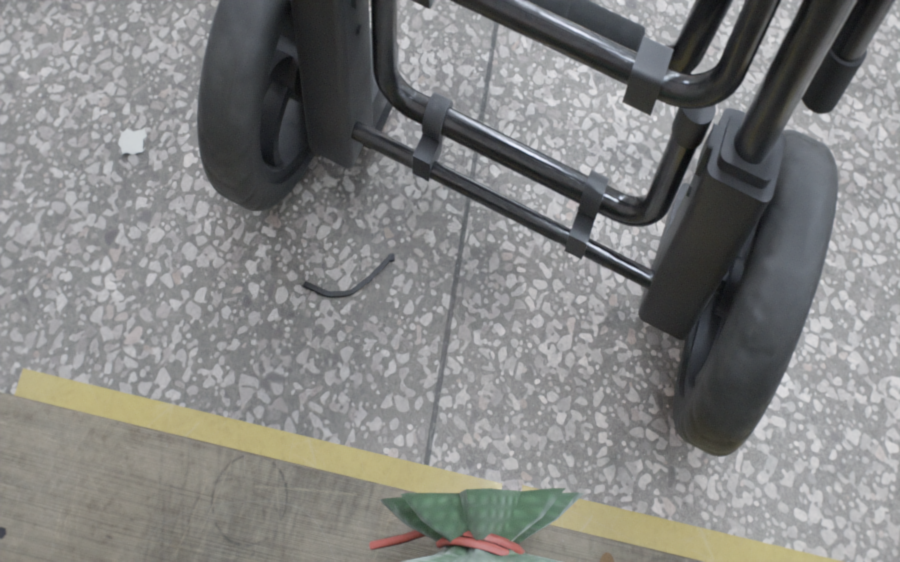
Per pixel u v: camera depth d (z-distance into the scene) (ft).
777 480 2.209
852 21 1.541
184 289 2.291
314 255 2.352
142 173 2.408
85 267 2.295
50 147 2.418
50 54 2.529
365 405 2.209
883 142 2.611
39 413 1.711
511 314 2.327
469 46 2.639
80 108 2.470
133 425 1.719
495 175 2.480
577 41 1.662
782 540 2.154
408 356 2.265
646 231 2.447
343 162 2.266
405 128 2.518
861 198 2.534
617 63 1.653
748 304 1.747
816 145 1.892
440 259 2.373
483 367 2.267
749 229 1.763
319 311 2.294
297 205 2.404
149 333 2.240
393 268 2.353
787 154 1.845
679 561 1.689
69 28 2.566
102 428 1.708
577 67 2.637
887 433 2.275
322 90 2.071
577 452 2.201
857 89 2.676
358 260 2.355
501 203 2.128
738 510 2.174
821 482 2.215
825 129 2.614
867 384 2.322
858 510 2.195
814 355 2.342
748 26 1.453
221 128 1.946
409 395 2.227
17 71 2.500
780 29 2.742
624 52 1.654
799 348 2.347
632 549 1.691
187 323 2.257
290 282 2.318
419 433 2.192
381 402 2.215
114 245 2.323
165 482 1.679
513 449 2.193
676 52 1.745
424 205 2.430
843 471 2.229
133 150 2.427
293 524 1.666
